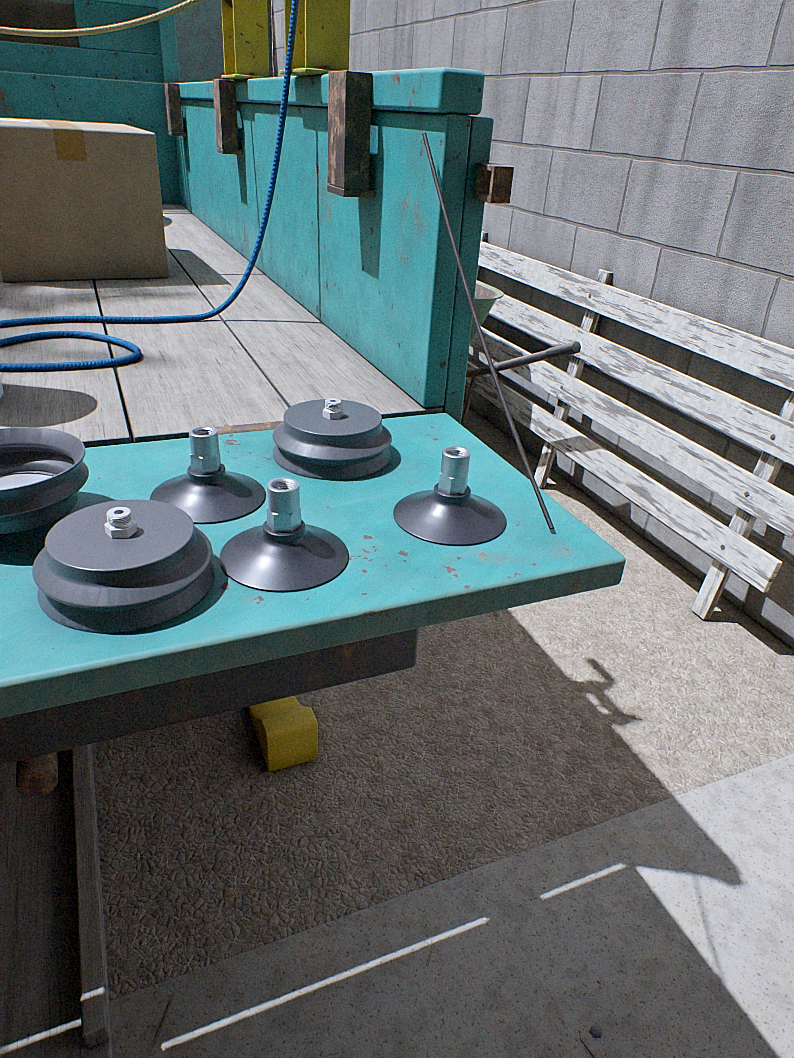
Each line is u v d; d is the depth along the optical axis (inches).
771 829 52.77
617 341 88.71
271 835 49.91
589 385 94.94
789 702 64.93
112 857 47.75
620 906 46.82
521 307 101.87
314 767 55.30
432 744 58.04
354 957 42.99
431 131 30.39
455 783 54.77
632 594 78.57
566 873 48.66
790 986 43.04
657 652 70.05
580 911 46.36
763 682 67.12
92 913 39.46
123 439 30.18
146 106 92.13
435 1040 39.38
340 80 34.36
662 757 58.30
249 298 53.31
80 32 52.25
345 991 41.29
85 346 40.65
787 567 70.77
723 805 54.40
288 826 50.62
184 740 56.86
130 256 55.50
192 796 52.32
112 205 53.38
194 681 34.24
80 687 18.27
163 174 96.47
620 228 85.39
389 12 132.86
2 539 22.90
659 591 79.40
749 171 68.33
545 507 25.49
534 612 74.58
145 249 55.73
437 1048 39.05
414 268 33.82
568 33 88.86
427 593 21.70
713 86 70.66
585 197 90.33
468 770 55.94
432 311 32.92
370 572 22.51
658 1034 40.31
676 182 76.63
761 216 67.84
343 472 28.01
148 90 91.40
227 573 21.85
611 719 61.71
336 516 25.49
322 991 41.22
